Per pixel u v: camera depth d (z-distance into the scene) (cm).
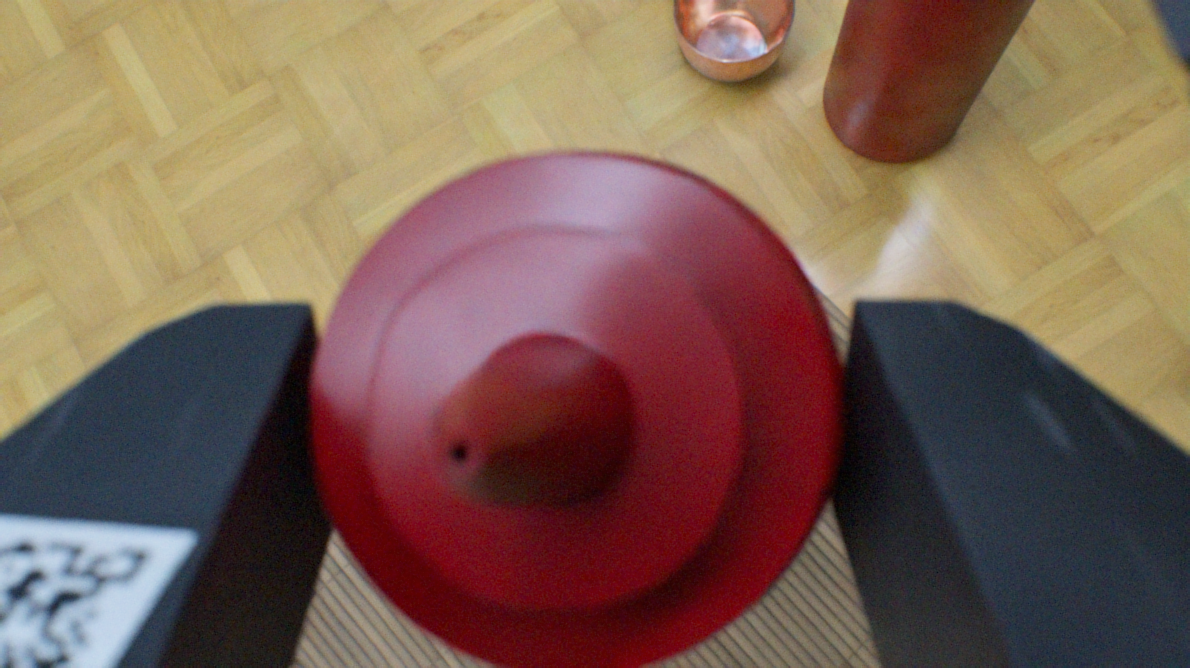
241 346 9.5
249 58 43.3
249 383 9.0
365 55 42.9
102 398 8.9
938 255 38.9
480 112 41.9
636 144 41.0
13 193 42.8
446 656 36.7
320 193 41.6
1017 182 39.3
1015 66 40.4
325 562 37.9
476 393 5.6
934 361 9.4
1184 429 36.7
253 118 42.7
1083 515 7.7
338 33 43.3
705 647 36.1
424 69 42.5
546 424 5.7
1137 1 40.6
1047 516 7.7
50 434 8.5
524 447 5.4
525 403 5.6
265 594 8.7
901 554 8.8
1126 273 38.2
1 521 7.5
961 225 39.1
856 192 39.8
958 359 9.4
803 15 41.7
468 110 41.9
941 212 39.3
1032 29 40.7
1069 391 9.0
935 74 32.6
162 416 8.6
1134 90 39.8
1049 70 40.3
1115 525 7.6
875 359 9.6
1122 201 38.8
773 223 39.8
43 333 41.2
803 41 41.4
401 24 43.1
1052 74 40.2
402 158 41.7
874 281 38.9
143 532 7.4
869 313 10.1
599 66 41.9
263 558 8.6
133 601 6.9
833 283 39.0
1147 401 37.1
